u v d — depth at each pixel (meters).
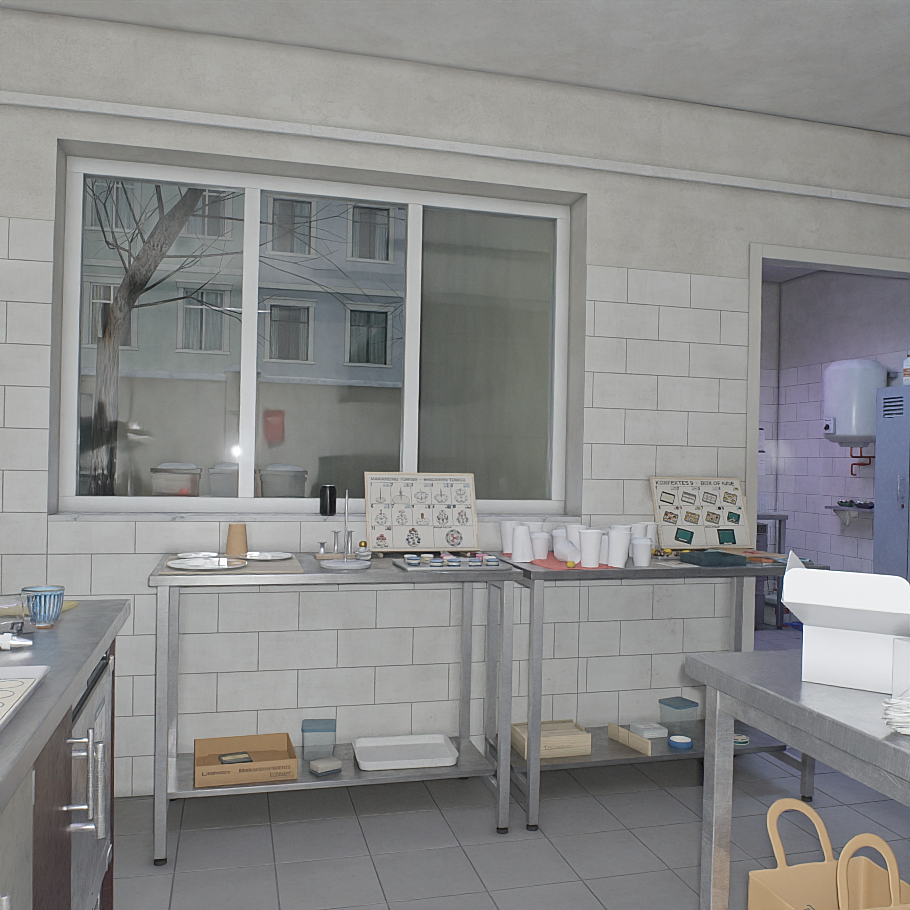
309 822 2.915
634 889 2.494
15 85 2.975
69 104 2.995
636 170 3.565
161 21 3.051
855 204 3.883
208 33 3.137
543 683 3.502
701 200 3.677
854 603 1.235
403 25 3.058
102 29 3.047
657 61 3.290
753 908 1.555
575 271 3.652
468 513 3.332
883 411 5.450
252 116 3.187
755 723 1.467
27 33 2.983
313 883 2.493
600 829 2.907
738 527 3.620
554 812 3.043
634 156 3.594
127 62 3.071
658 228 3.625
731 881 2.550
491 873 2.579
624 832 2.886
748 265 3.739
